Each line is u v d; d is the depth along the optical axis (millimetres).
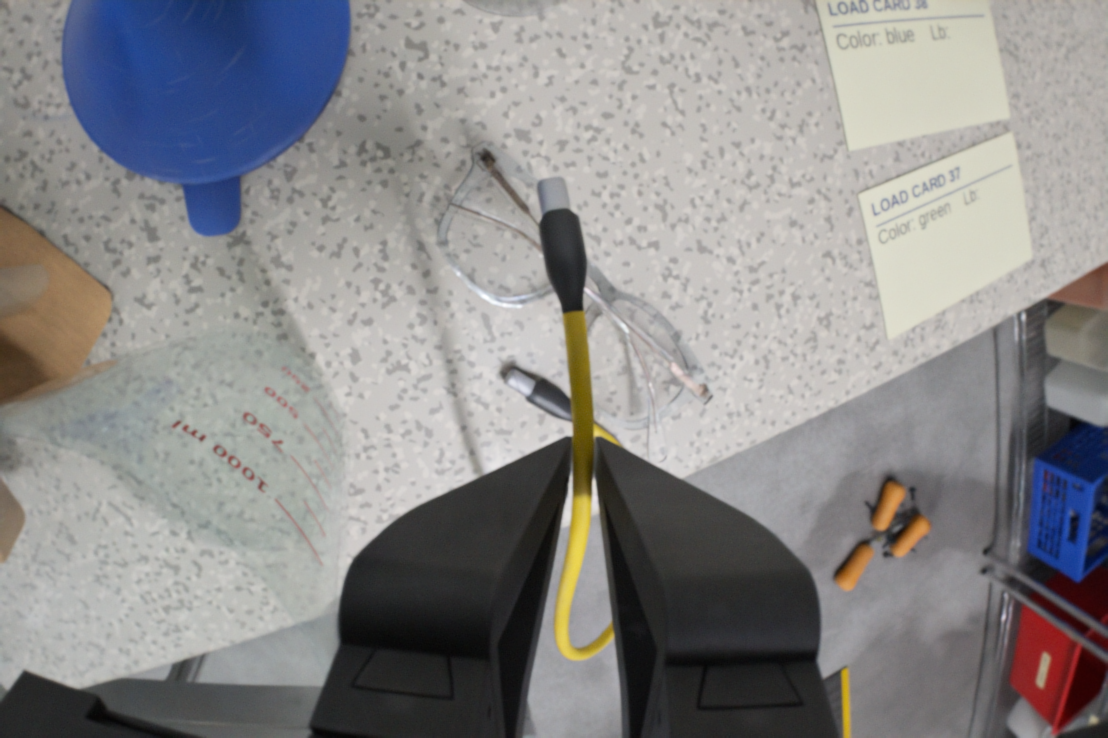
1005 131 268
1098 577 1393
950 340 291
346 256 225
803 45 237
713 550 77
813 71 241
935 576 1550
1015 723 1655
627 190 239
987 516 1541
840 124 249
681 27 226
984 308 291
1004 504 1549
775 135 245
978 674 1768
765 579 68
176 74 156
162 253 210
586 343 128
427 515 89
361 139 215
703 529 84
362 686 65
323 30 188
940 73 251
